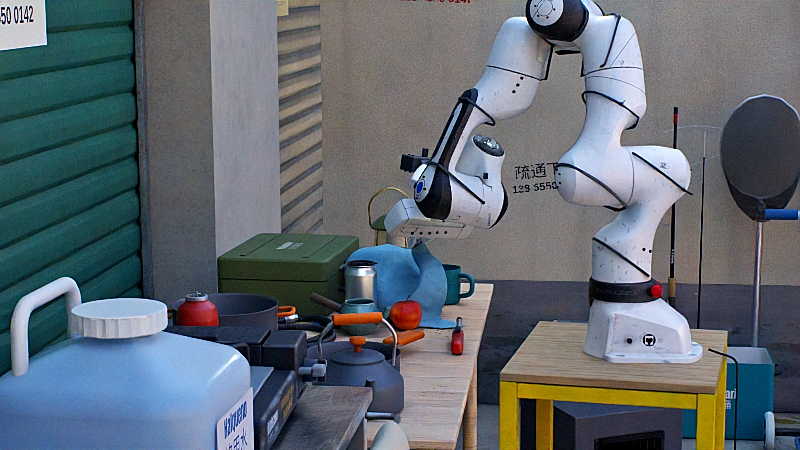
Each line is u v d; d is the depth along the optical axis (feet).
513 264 16.065
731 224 15.704
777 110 15.460
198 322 7.915
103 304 4.923
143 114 11.430
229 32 11.956
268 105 13.430
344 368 7.881
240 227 12.427
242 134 12.450
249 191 12.734
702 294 15.846
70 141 10.075
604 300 9.155
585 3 9.248
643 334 9.110
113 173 10.942
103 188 10.699
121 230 11.232
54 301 9.833
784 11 15.295
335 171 16.151
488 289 11.117
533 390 8.824
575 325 10.040
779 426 15.470
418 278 10.255
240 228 12.427
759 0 15.309
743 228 15.695
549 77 15.702
